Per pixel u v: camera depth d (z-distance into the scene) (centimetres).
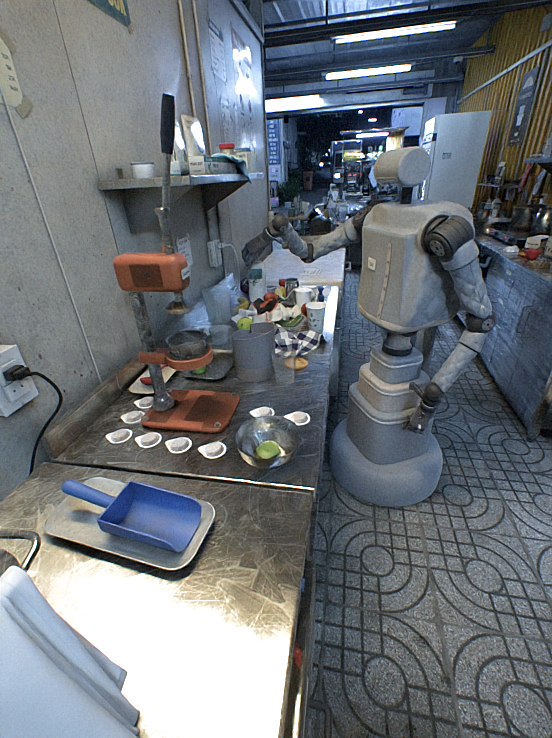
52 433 79.6
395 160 113.9
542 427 193.5
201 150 129.6
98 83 93.8
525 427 208.8
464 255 107.5
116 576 50.0
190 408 93.4
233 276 200.8
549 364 178.8
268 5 373.2
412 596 131.3
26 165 73.9
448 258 110.5
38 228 78.0
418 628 122.1
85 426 89.9
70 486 56.8
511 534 151.0
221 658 40.8
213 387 105.3
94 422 92.9
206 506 58.0
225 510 58.9
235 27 195.1
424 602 129.2
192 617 44.8
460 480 178.1
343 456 173.9
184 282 75.4
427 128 451.9
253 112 236.8
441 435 208.5
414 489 161.4
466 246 106.5
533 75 343.7
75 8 85.0
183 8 136.8
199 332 86.8
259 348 101.0
